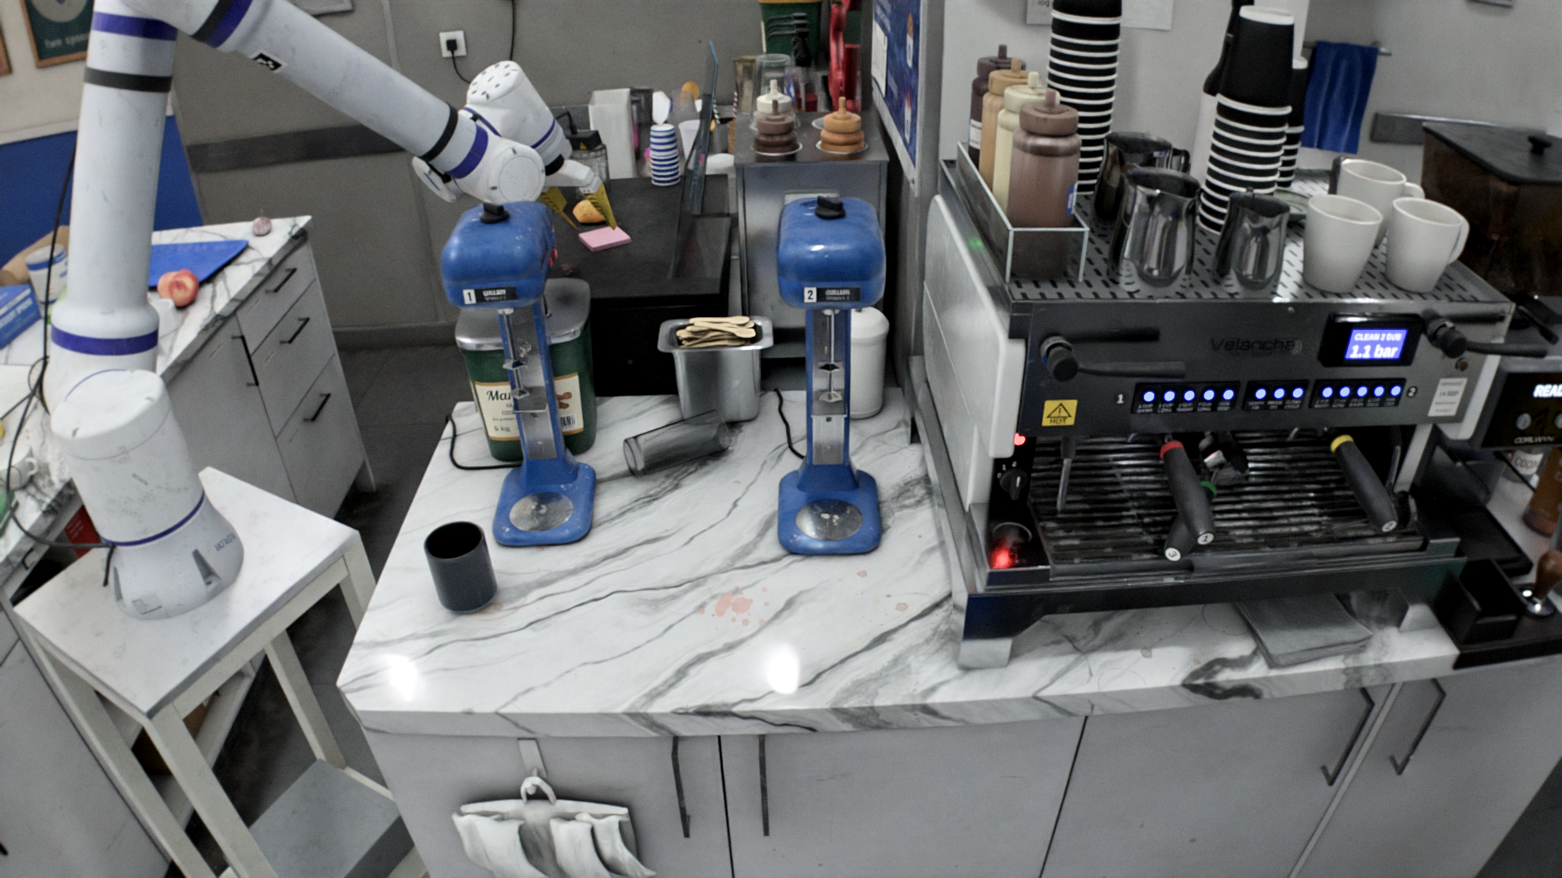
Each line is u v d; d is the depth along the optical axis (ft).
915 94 4.495
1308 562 3.512
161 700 3.509
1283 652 3.681
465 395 11.414
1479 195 3.738
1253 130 3.413
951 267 4.023
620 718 3.651
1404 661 3.667
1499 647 3.641
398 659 3.848
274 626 4.028
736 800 4.051
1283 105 3.363
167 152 10.863
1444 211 3.238
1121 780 4.081
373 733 3.799
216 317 6.661
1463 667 3.689
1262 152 3.452
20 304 6.539
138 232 3.877
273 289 7.696
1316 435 3.727
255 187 11.197
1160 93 4.341
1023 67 3.658
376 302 12.132
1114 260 3.263
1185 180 3.200
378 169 11.173
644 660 3.853
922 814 4.148
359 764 6.957
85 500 3.641
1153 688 3.656
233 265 7.406
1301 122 3.852
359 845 5.211
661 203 6.539
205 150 10.852
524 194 4.704
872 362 5.087
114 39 3.489
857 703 3.649
